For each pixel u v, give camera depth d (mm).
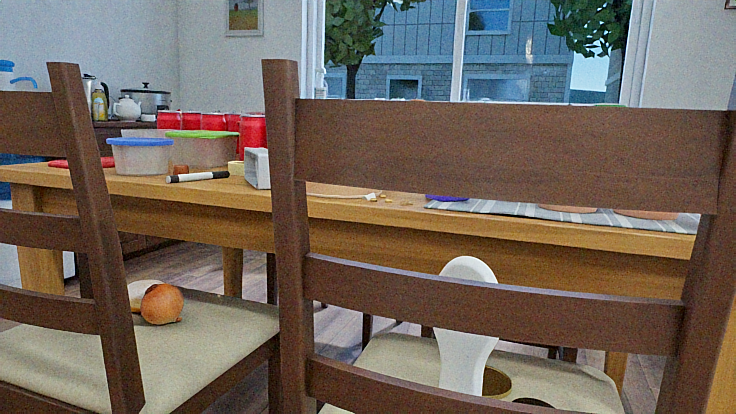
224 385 894
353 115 424
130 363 684
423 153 404
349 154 432
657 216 708
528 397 747
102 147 2569
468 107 385
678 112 354
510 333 431
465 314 440
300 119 452
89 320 673
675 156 359
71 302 673
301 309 513
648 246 630
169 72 3490
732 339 639
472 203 790
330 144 439
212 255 3062
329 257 501
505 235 689
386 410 503
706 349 396
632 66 2684
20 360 814
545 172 377
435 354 873
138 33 3196
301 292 508
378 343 920
